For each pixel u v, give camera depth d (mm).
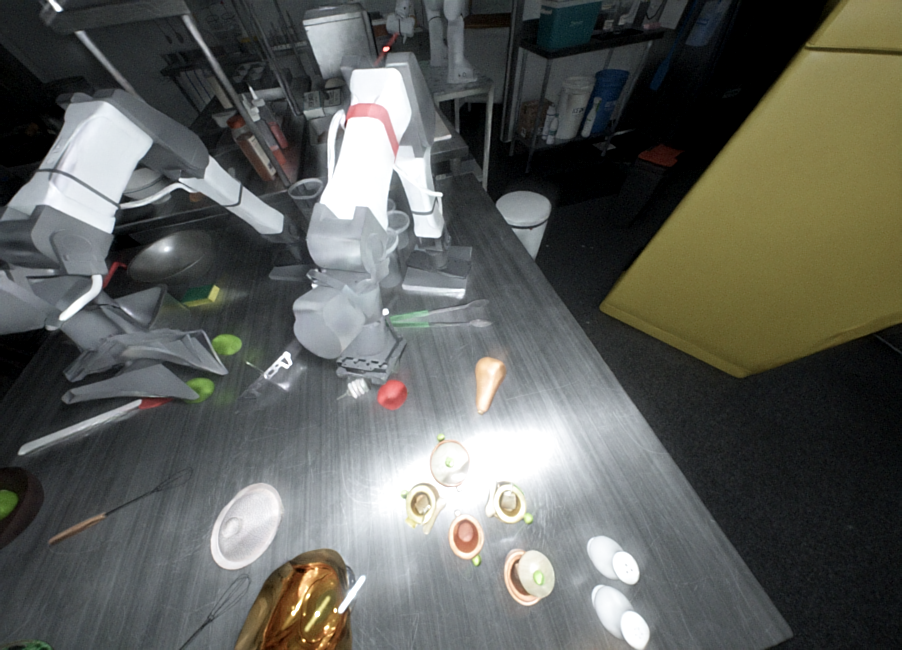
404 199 965
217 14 2563
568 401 511
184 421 549
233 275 800
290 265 776
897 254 754
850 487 1060
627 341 1501
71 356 671
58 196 292
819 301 931
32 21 2334
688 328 1320
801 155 749
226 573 405
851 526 995
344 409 537
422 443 489
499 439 482
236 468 489
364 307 285
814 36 629
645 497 417
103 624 384
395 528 420
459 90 1698
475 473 454
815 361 1354
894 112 621
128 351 292
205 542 429
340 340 254
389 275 747
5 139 1836
